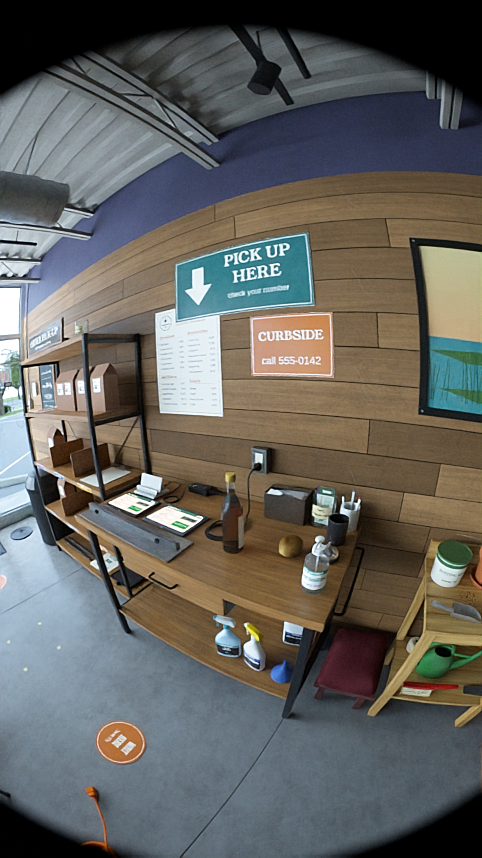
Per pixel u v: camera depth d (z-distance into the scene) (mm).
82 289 1735
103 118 589
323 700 999
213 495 1461
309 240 920
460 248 605
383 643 1047
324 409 1101
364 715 853
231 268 1126
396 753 588
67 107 449
